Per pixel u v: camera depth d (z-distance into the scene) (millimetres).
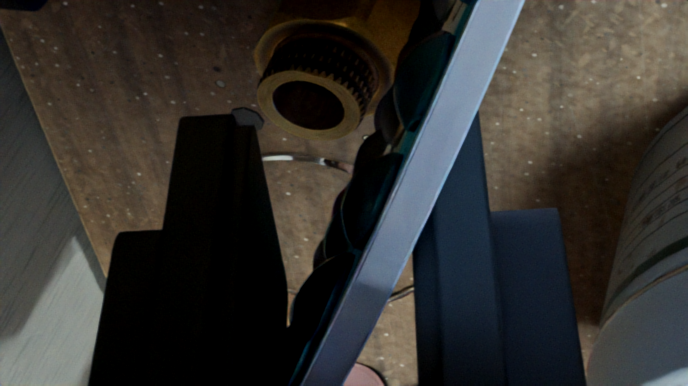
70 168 328
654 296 218
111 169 323
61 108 309
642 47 245
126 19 278
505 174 285
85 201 338
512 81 262
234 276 114
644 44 244
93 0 276
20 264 328
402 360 357
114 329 119
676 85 250
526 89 262
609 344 226
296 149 298
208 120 128
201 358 106
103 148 317
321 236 322
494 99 267
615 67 251
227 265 115
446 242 113
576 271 305
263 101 238
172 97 295
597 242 294
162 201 328
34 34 290
